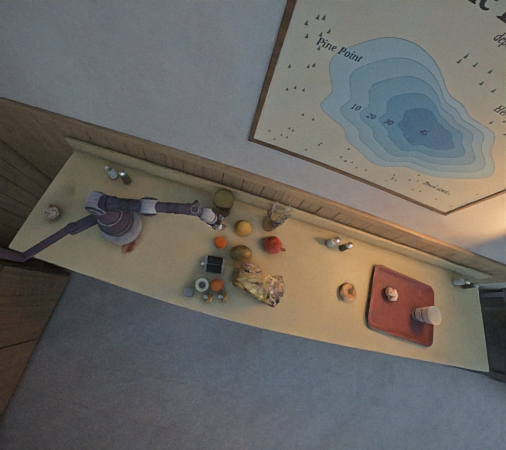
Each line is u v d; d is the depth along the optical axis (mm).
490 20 280
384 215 890
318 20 350
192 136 745
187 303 850
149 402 1358
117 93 628
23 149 1180
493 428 1730
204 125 682
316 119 552
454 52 331
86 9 413
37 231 819
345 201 875
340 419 1545
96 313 1494
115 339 1460
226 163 847
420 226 890
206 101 590
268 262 983
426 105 431
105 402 1302
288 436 1439
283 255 1010
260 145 707
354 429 1534
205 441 1335
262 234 1027
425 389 1755
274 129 622
